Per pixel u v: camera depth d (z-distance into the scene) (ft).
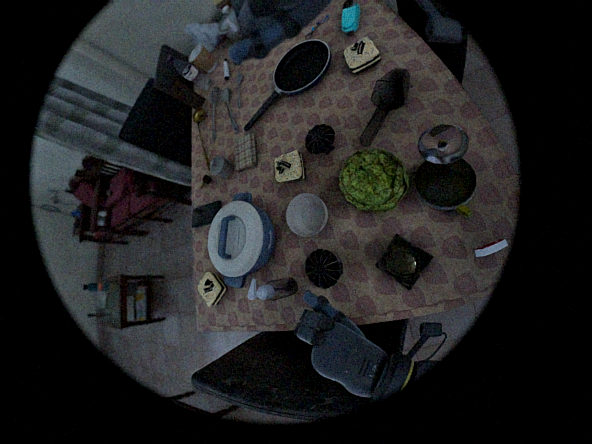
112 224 6.864
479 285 0.992
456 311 2.610
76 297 8.628
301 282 1.614
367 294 1.334
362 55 1.688
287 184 1.938
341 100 1.848
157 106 3.799
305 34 2.359
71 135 3.358
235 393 1.056
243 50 0.531
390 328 1.421
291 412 0.845
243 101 2.667
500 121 2.839
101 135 3.712
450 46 1.549
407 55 1.593
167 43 3.969
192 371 5.047
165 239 7.295
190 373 5.067
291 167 1.803
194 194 2.734
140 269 7.847
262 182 2.118
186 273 6.168
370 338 1.353
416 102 1.471
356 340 0.735
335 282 1.373
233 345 4.581
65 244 9.215
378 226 1.415
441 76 1.403
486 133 1.160
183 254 6.481
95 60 3.534
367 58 1.662
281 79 2.360
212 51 3.643
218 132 2.797
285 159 1.860
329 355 0.702
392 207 1.264
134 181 5.072
